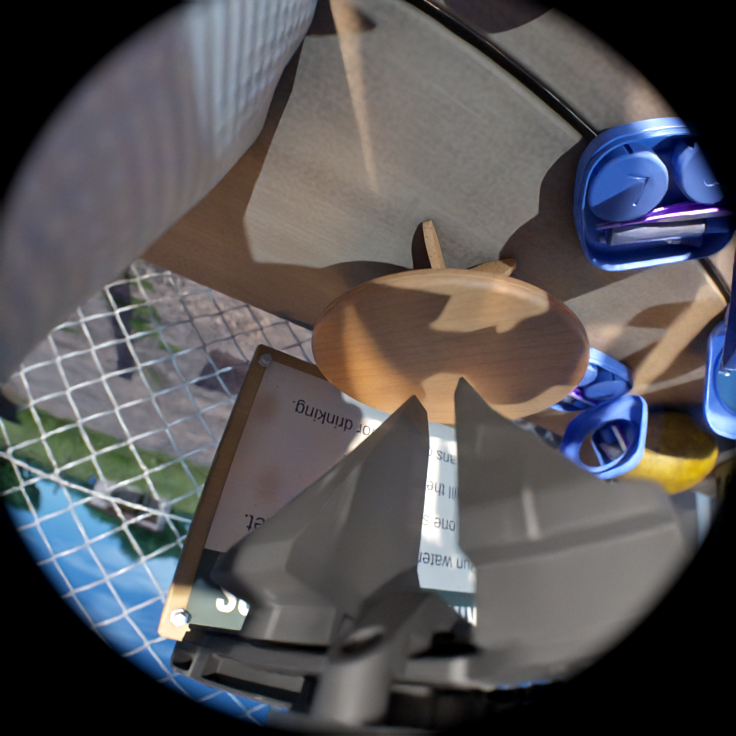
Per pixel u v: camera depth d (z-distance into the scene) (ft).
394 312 0.391
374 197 0.507
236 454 0.620
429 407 0.597
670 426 0.789
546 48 0.306
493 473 0.183
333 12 0.314
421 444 0.385
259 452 0.640
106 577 1.191
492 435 0.226
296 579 0.207
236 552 0.239
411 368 0.492
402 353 0.462
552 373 0.440
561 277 0.568
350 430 0.746
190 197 0.202
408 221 0.532
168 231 0.634
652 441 0.796
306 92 0.393
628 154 0.333
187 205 0.208
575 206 0.420
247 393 0.679
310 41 0.343
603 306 0.604
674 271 0.502
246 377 0.695
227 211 0.573
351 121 0.417
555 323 0.358
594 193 0.379
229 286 0.751
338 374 0.549
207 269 0.714
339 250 0.608
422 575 0.680
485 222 0.509
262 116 0.316
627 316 0.612
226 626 0.495
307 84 0.385
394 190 0.491
